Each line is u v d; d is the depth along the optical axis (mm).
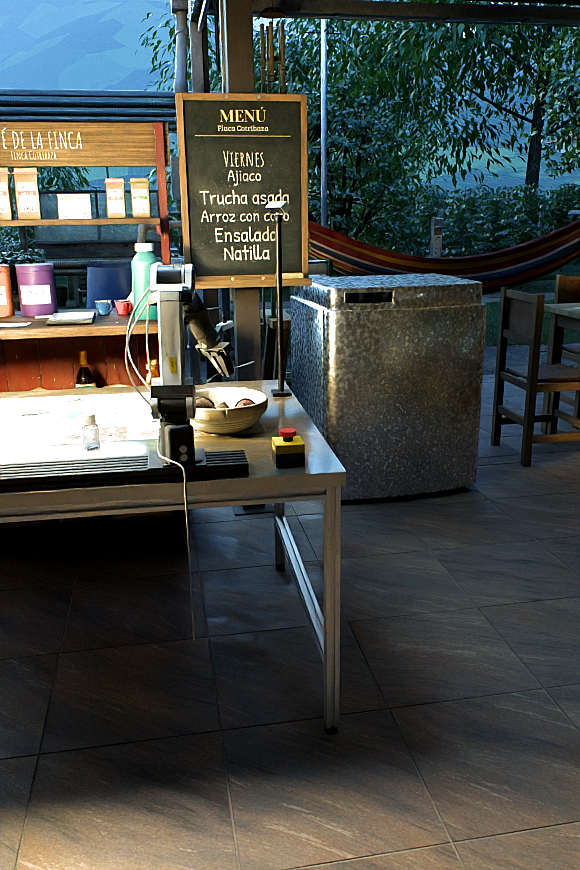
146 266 2712
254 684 2113
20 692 2091
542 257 5448
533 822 1628
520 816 1644
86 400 2343
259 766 1802
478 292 3264
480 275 5391
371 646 2289
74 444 1918
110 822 1642
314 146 7649
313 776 1768
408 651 2261
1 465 1676
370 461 3304
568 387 3776
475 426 3413
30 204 2859
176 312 1613
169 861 1542
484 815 1648
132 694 2076
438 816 1650
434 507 3345
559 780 1746
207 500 1681
